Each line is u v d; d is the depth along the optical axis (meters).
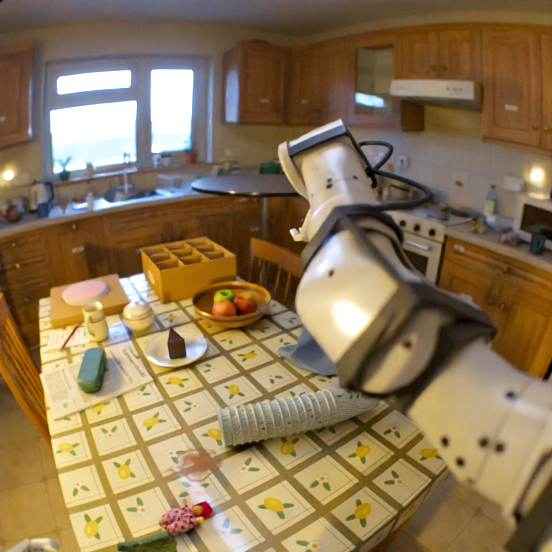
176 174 2.855
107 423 0.654
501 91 1.443
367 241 0.255
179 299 1.213
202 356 0.917
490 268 1.574
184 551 0.409
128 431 0.643
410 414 0.217
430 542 0.975
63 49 1.827
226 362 0.898
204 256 1.284
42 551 0.188
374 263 0.250
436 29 1.596
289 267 1.341
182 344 0.885
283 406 0.648
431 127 2.199
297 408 0.645
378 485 0.545
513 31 1.211
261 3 1.995
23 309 1.890
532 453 0.130
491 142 1.627
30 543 0.188
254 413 0.625
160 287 1.168
